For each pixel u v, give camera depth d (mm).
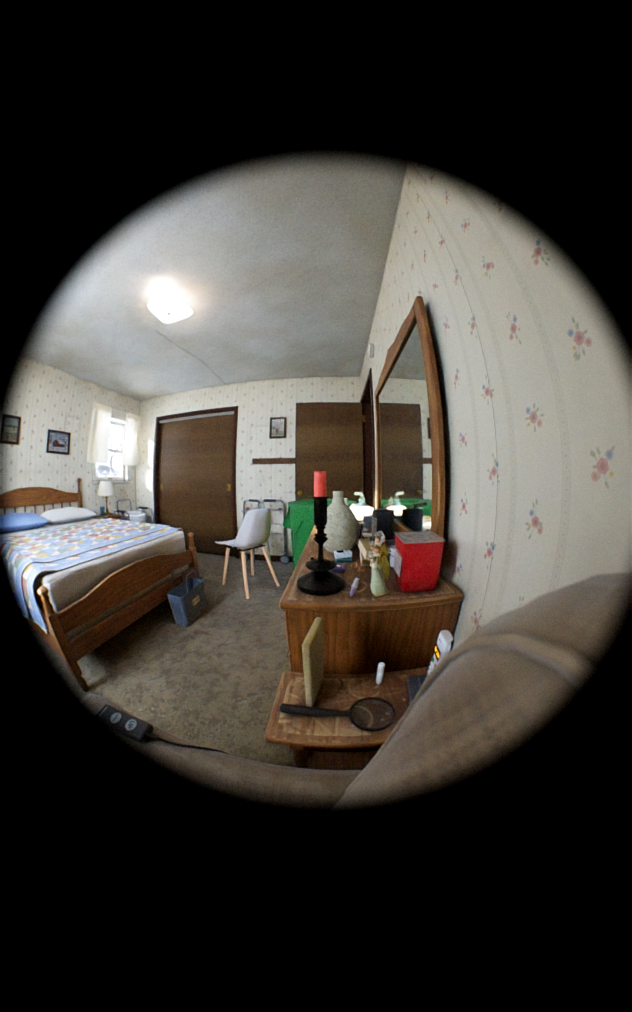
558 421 233
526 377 290
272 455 3014
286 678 446
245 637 1351
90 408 2068
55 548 784
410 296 784
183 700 687
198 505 3091
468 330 443
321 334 1956
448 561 623
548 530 258
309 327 1835
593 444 171
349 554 806
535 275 185
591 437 173
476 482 495
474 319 405
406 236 638
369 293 1358
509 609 321
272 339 2005
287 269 1113
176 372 2409
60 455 1647
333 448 2825
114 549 1078
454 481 612
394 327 1106
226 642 1261
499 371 364
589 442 178
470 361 467
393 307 1064
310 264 1079
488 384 412
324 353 2334
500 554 383
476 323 402
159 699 637
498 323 326
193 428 3085
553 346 209
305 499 2617
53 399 1431
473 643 56
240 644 1264
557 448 241
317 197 578
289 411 2999
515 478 351
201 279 1067
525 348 273
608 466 148
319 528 597
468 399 507
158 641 1091
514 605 309
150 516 3123
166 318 1244
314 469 2830
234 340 1944
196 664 984
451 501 630
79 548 919
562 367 203
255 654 1181
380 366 1590
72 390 1700
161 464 3161
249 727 623
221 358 2269
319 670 410
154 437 3091
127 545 1202
